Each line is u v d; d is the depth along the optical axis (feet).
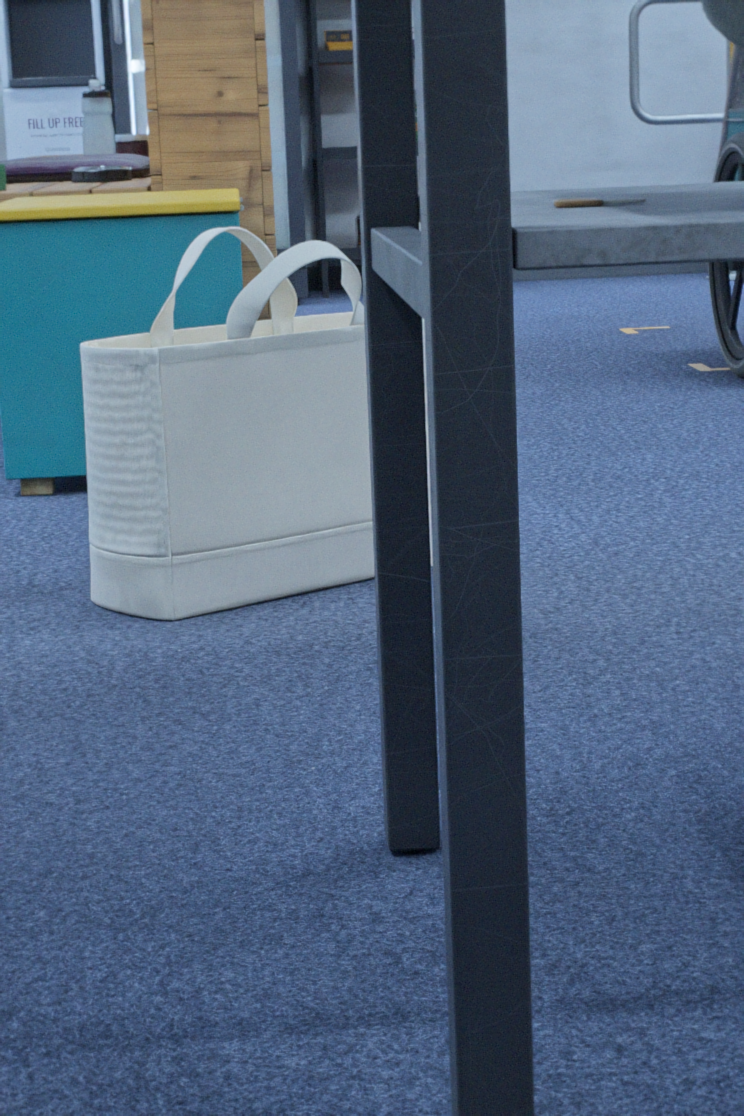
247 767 5.876
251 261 12.331
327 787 5.669
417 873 4.990
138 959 4.539
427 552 4.956
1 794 5.725
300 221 20.860
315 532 7.983
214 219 10.215
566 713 6.279
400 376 4.867
